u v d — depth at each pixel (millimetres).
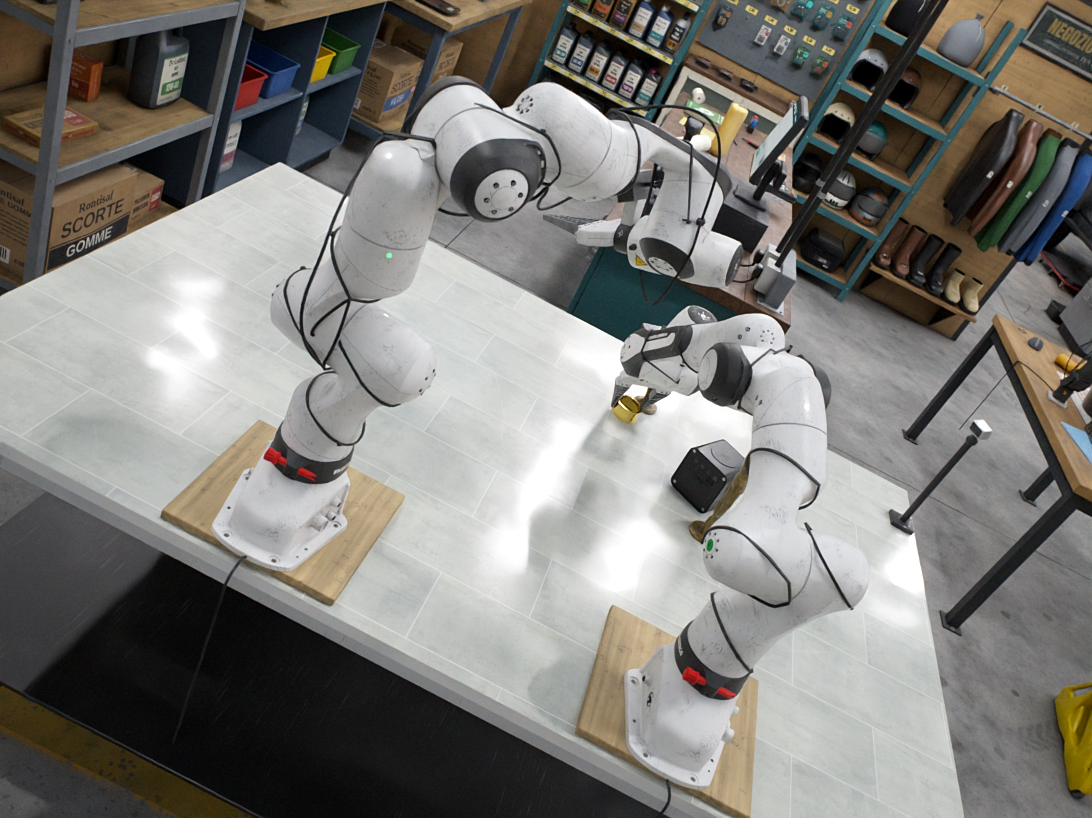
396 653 1378
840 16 5836
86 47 3081
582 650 1526
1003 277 6407
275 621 2096
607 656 1514
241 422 1618
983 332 7181
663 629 1648
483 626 1477
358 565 1452
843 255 6256
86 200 2795
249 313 1881
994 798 2990
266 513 1361
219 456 1508
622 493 1926
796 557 1265
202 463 1503
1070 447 3515
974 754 3122
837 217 6065
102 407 1509
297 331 1284
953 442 5192
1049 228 5642
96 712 1766
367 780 1885
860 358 5627
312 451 1370
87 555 2029
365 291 1205
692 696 1381
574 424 2058
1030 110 5889
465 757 2022
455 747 2032
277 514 1363
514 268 4614
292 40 3838
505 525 1693
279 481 1378
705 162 1373
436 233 4560
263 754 1837
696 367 1691
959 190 5833
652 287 2875
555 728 1378
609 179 1220
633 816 2082
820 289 6354
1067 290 9737
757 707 1591
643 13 5793
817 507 2214
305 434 1355
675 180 1392
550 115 1135
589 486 1897
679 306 2884
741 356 1455
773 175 3234
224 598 2088
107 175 2912
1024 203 5617
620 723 1414
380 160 1115
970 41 5484
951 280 6341
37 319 1609
